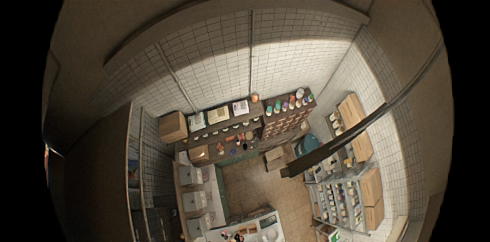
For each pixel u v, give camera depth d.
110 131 0.758
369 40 0.850
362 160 1.132
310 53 1.193
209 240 1.583
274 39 0.955
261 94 1.590
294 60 1.231
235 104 1.389
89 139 0.701
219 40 0.828
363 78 1.105
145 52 0.636
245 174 2.780
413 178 0.360
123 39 0.465
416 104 0.367
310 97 1.617
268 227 1.606
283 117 1.601
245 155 2.393
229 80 1.209
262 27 0.837
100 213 0.437
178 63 0.845
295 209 2.461
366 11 0.719
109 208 0.495
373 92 0.984
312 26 0.901
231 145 2.188
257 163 2.868
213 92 1.273
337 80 1.611
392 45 0.549
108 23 0.313
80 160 0.565
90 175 0.547
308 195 2.559
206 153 2.016
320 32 0.969
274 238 1.521
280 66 1.256
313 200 2.421
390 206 0.652
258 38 0.911
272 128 1.841
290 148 2.982
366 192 0.942
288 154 2.931
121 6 0.313
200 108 1.417
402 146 0.585
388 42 0.591
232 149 2.145
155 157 1.808
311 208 2.439
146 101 0.985
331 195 1.766
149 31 0.495
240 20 0.748
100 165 0.620
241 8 0.615
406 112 0.519
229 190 2.648
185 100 1.214
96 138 0.717
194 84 1.089
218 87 1.238
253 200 2.571
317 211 2.226
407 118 0.509
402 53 0.444
